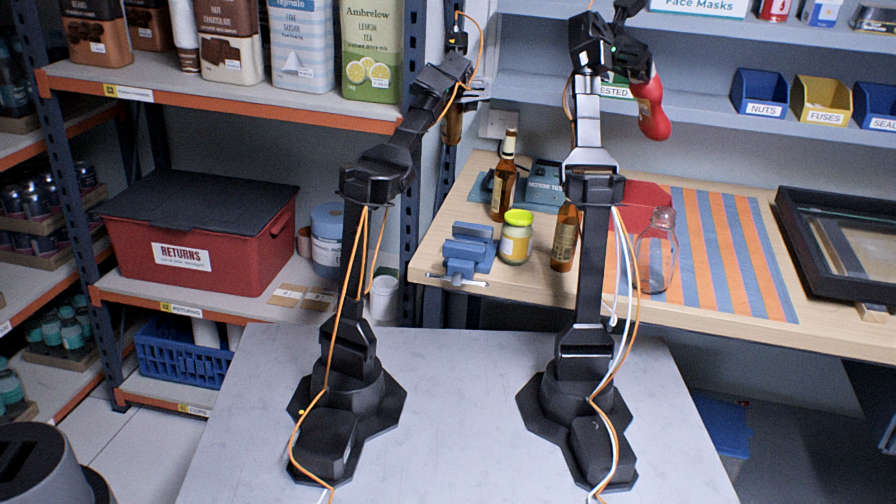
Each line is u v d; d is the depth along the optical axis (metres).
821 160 1.845
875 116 1.597
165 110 2.208
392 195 1.099
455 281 1.321
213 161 2.262
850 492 1.873
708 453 1.214
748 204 1.795
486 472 1.146
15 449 1.587
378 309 1.919
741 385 2.240
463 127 2.018
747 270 1.496
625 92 1.692
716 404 1.933
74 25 1.674
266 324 1.460
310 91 1.631
